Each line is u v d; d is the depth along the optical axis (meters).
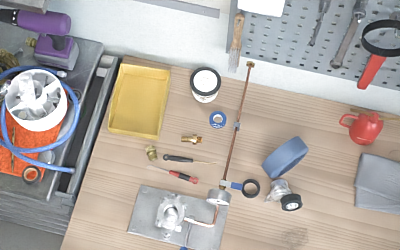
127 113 1.758
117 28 1.697
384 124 1.749
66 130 1.688
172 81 1.802
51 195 1.625
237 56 1.526
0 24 1.821
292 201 1.609
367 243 1.616
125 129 1.739
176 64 1.816
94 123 1.742
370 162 1.682
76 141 1.810
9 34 1.807
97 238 1.622
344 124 1.725
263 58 1.611
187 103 1.775
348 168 1.697
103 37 1.770
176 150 1.718
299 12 1.370
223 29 1.558
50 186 1.626
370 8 1.290
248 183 1.681
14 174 1.634
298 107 1.770
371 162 1.682
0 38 1.802
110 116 1.705
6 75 1.694
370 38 1.396
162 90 1.787
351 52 1.473
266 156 1.711
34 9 1.247
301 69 1.615
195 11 1.499
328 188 1.675
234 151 1.717
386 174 1.670
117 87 1.739
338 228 1.632
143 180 1.684
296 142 1.592
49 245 2.508
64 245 1.614
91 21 1.697
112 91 1.790
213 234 1.614
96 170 1.695
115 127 1.741
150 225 1.623
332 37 1.432
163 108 1.731
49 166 1.611
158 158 1.709
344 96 1.738
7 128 1.686
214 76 1.728
